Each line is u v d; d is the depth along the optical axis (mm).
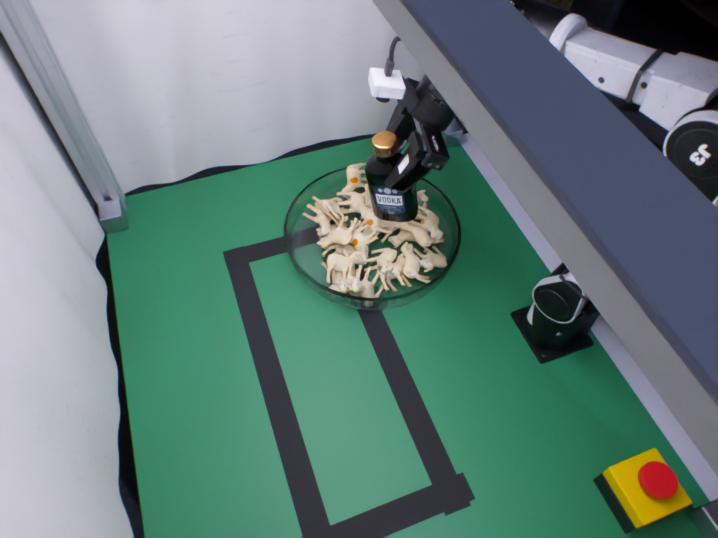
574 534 643
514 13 183
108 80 800
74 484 529
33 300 542
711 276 120
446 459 694
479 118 160
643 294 117
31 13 658
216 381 754
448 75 171
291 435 710
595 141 145
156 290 842
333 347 787
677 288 118
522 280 859
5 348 460
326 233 863
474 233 915
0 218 524
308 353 781
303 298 836
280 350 783
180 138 923
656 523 651
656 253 123
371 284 801
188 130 922
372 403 738
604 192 134
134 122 865
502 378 761
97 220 883
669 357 112
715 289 117
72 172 863
